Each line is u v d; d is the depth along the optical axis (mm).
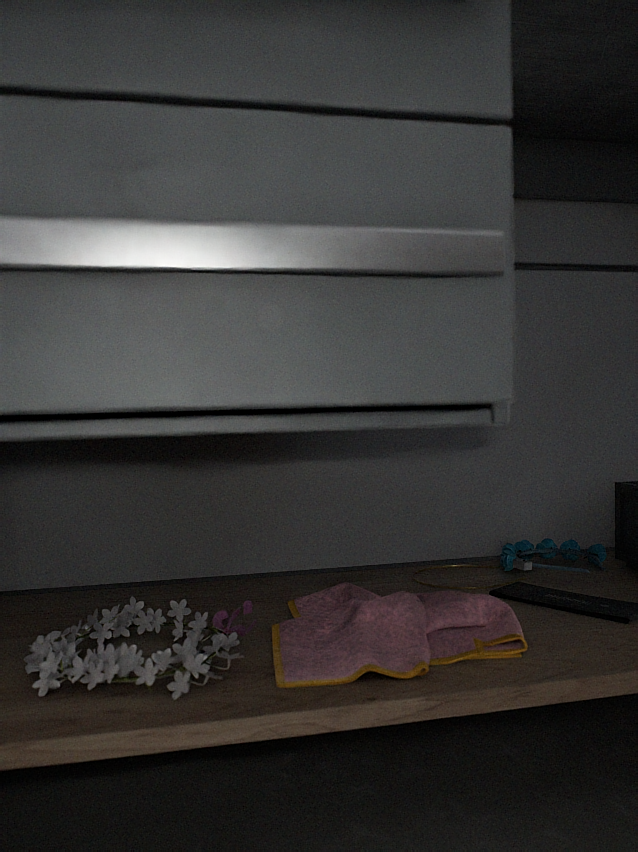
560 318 1260
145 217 404
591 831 760
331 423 446
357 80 428
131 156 401
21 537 1080
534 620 819
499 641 714
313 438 1171
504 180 450
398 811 809
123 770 913
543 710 1062
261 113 416
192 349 412
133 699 623
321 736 997
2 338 390
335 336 430
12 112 387
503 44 447
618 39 833
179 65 405
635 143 1182
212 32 409
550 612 848
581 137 1150
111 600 945
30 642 781
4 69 386
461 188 444
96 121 397
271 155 418
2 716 593
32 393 394
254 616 861
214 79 410
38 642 691
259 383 421
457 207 444
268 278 420
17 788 873
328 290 428
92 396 401
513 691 633
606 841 742
